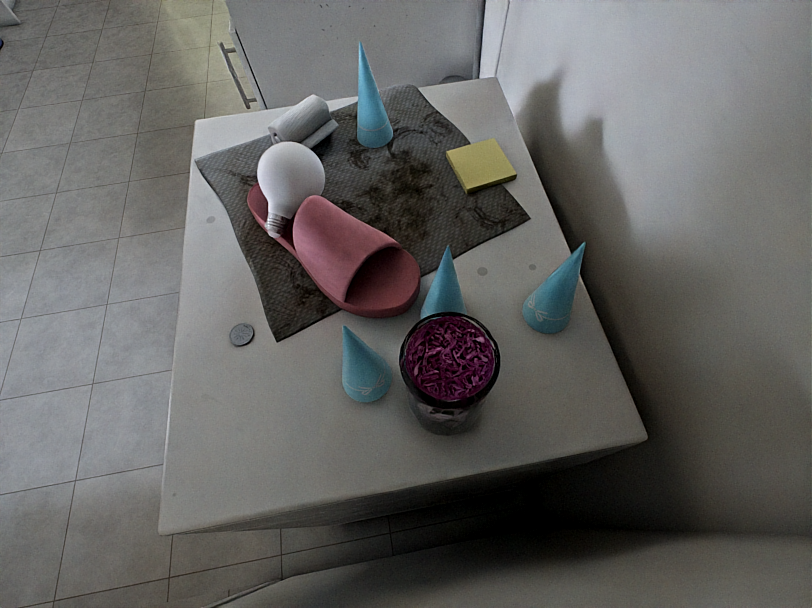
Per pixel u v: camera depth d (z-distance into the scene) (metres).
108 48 2.209
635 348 0.558
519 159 0.607
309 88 1.024
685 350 0.460
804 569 0.259
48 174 1.805
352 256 0.466
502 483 0.703
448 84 0.687
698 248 0.415
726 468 0.429
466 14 0.937
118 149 1.861
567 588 0.335
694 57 0.380
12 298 1.526
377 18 0.911
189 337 0.495
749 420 0.389
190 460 0.431
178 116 1.949
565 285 0.416
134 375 1.377
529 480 0.794
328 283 0.476
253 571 1.116
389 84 1.052
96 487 1.224
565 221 0.700
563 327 0.481
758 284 0.355
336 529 1.155
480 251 0.537
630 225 0.521
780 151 0.316
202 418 0.451
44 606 1.095
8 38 2.280
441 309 0.446
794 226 0.315
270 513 0.409
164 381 1.364
